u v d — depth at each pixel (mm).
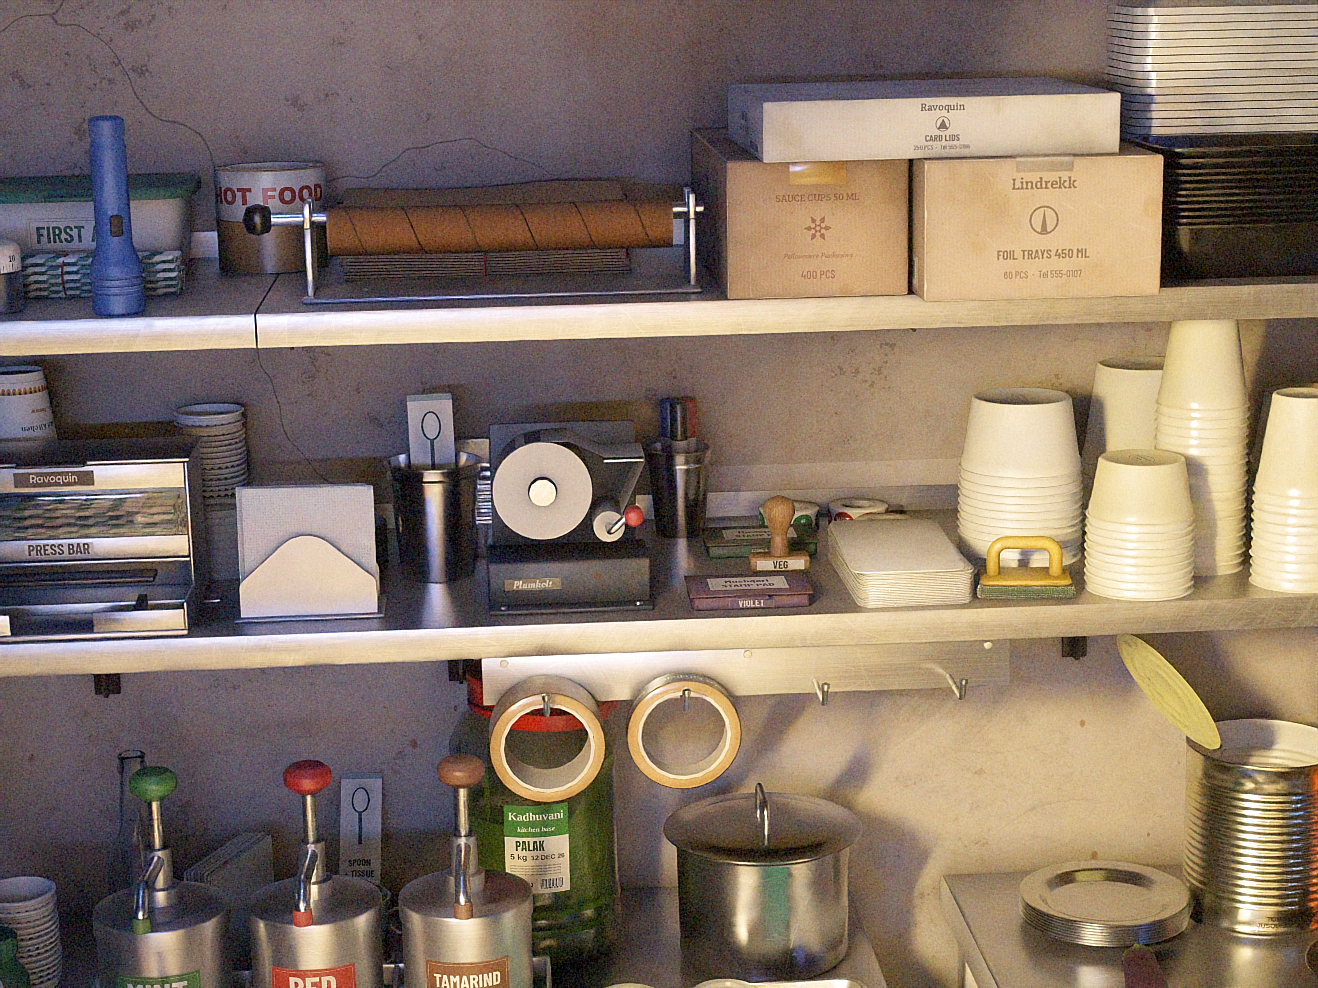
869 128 2010
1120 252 2030
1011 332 2472
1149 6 2238
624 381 2455
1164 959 2365
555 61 2379
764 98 2036
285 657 2113
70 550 2144
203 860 2353
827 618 2139
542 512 2159
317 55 2362
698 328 2074
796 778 2562
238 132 2373
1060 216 2020
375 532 2286
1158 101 2243
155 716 2499
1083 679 2560
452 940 2055
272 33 2355
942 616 2146
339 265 2338
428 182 2397
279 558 2137
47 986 2198
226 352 2420
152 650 2103
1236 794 2398
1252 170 2096
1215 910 2437
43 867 2526
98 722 2496
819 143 2009
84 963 2405
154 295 2161
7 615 2091
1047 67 2414
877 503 2451
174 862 2535
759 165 2041
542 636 2125
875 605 2151
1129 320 2098
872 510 2423
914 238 2067
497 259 2233
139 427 2431
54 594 2226
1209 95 2246
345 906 2069
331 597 2149
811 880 2306
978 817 2586
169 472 2135
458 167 2396
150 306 2095
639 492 2482
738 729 2134
